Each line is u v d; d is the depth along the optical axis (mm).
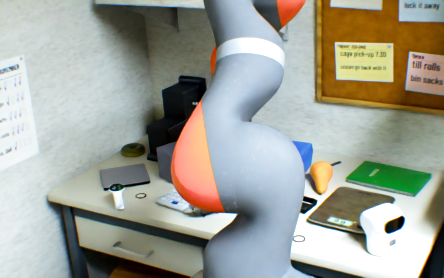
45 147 1920
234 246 1167
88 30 2017
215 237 1233
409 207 1712
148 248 1837
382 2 1819
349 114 2009
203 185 1105
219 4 1240
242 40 1192
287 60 2048
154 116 2404
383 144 1989
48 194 1923
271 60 1189
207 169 1098
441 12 1747
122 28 2165
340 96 1989
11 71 1760
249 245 1149
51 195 1917
